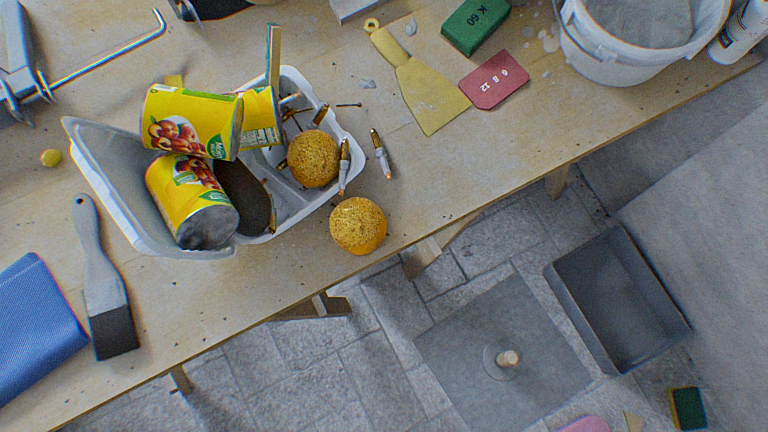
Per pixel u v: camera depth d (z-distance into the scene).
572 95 0.929
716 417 1.580
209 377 1.601
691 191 1.275
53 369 0.823
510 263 1.675
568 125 0.917
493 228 1.699
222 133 0.740
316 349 1.619
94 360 0.833
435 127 0.913
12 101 0.863
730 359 1.440
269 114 0.814
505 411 1.580
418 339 1.624
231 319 0.847
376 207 0.857
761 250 1.160
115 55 0.907
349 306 1.640
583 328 1.566
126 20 0.957
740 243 1.207
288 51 0.945
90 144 0.741
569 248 1.686
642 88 0.932
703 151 1.180
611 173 1.583
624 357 1.612
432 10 0.963
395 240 0.874
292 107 0.914
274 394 1.591
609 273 1.665
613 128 0.916
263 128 0.818
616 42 0.801
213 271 0.863
